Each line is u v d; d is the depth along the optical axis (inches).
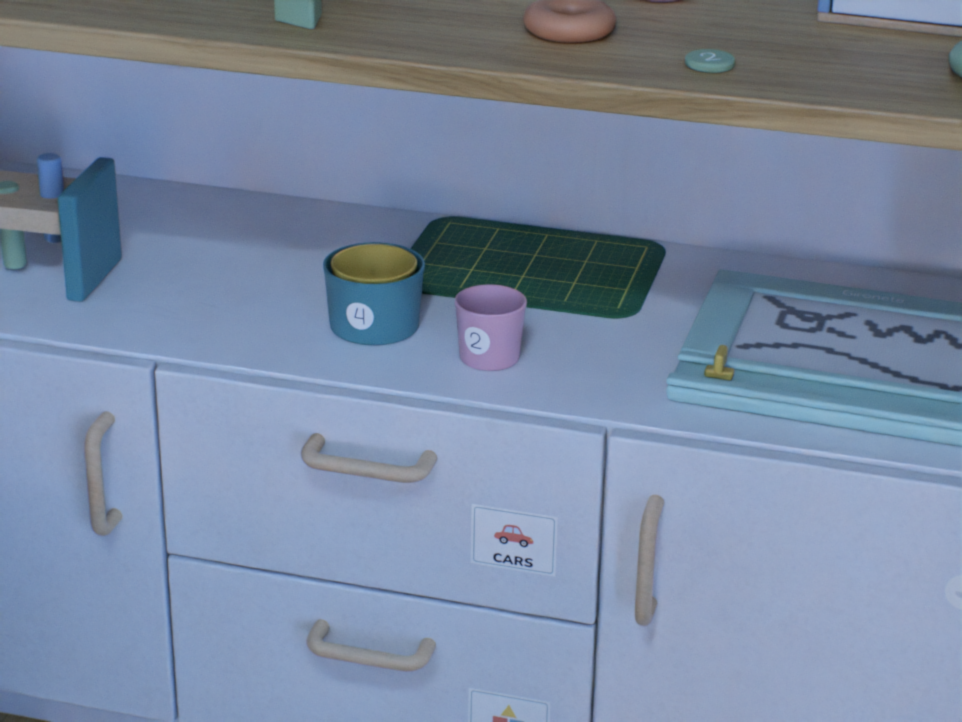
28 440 70.26
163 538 70.93
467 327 66.90
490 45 61.10
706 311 69.82
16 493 71.49
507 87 59.11
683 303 72.42
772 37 62.17
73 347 68.91
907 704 65.56
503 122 76.82
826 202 74.83
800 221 75.45
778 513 63.59
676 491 64.22
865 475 62.19
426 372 67.40
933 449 63.33
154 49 61.64
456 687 70.20
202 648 72.48
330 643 69.15
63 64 80.78
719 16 63.96
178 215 78.74
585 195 77.30
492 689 69.82
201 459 68.65
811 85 58.34
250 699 72.97
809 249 75.86
